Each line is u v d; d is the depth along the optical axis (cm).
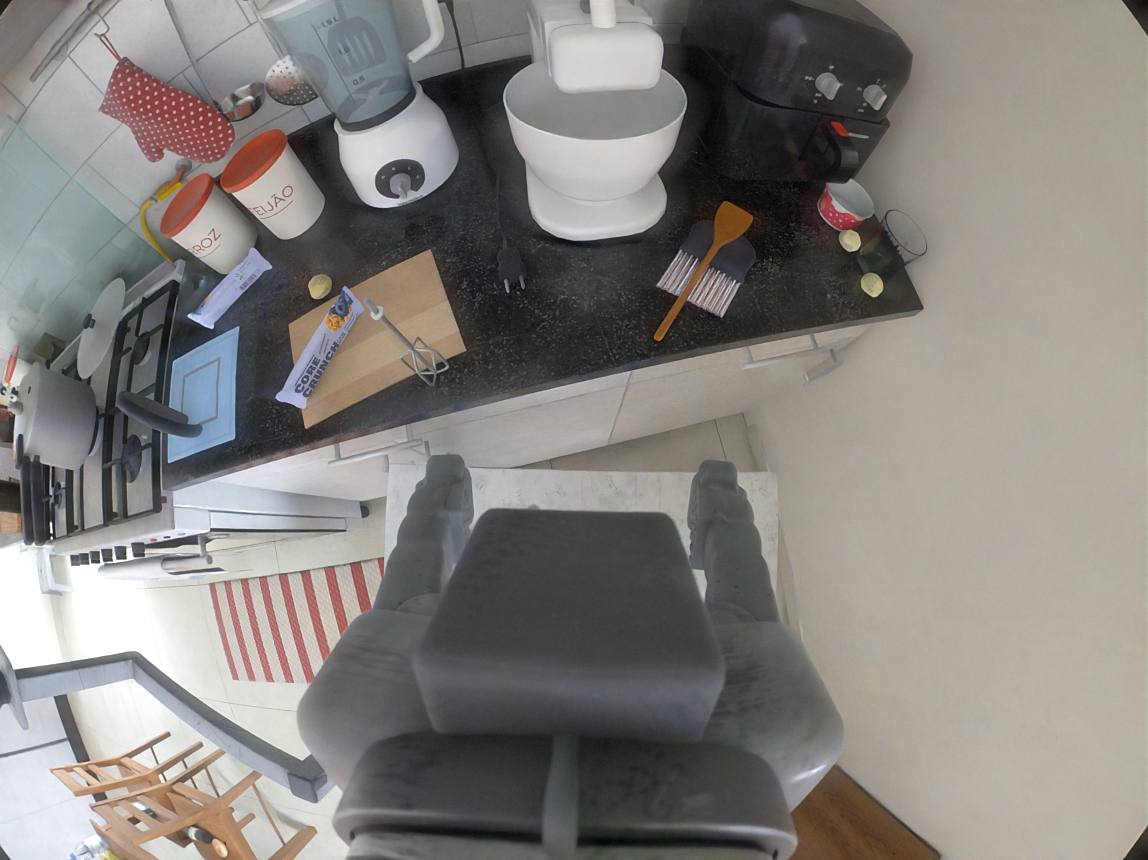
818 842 56.9
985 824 23.1
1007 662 33.3
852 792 69.6
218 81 34.7
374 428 48.5
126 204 43.7
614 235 49.9
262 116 46.4
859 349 70.0
